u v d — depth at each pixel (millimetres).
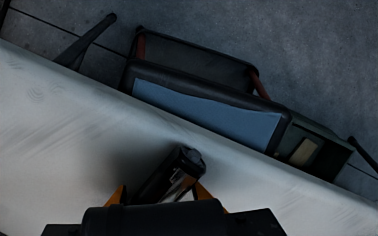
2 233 296
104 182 278
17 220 290
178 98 600
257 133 643
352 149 976
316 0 941
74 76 256
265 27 969
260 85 798
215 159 277
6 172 267
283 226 318
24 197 279
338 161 1033
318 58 1021
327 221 323
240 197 296
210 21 950
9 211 285
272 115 631
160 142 266
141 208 146
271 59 1012
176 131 269
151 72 583
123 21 930
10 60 231
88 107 250
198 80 606
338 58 1025
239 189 292
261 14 952
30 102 243
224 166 280
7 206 283
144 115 262
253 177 288
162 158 272
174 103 604
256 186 292
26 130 252
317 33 986
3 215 287
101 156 267
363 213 328
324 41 998
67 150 263
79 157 266
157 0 913
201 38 969
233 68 925
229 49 989
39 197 280
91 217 139
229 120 628
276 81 1043
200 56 904
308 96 1073
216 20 951
